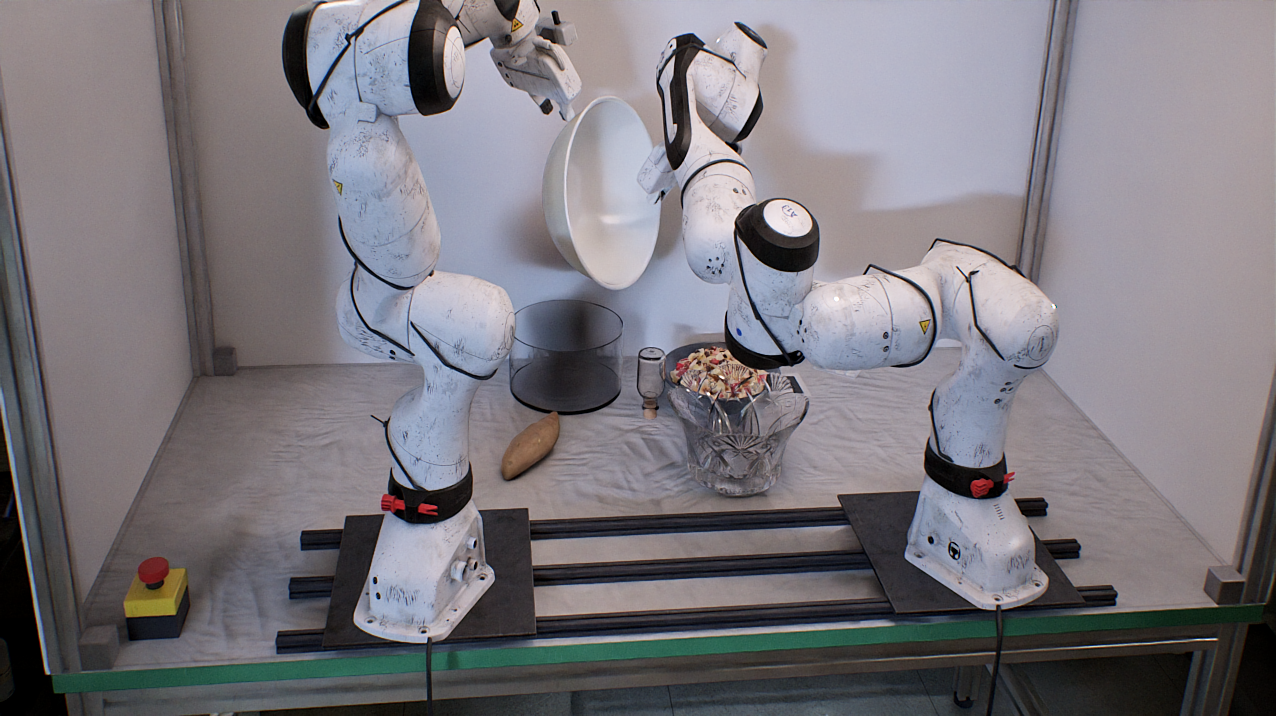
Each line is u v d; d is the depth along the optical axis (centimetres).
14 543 229.2
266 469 196.3
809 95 226.5
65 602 147.3
